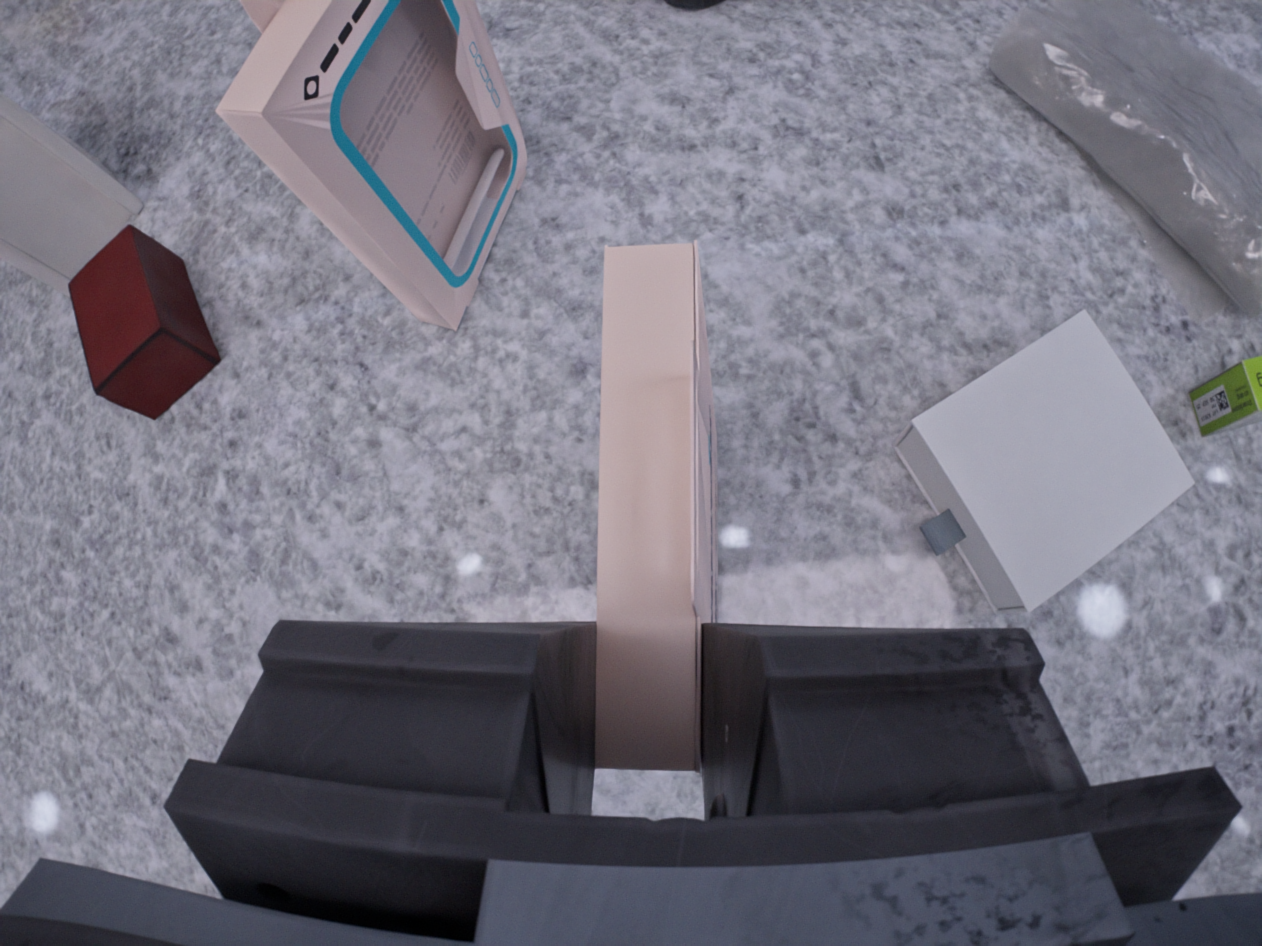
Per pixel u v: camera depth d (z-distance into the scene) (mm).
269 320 354
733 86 348
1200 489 281
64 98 430
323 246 359
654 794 287
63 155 315
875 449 304
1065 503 253
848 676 61
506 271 341
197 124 396
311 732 57
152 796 311
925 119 333
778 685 62
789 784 54
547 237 343
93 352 308
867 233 324
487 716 60
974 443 262
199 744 314
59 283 357
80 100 426
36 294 389
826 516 301
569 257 339
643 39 362
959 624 285
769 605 297
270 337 352
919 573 291
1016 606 259
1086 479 254
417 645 64
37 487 358
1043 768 53
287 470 336
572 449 320
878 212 325
